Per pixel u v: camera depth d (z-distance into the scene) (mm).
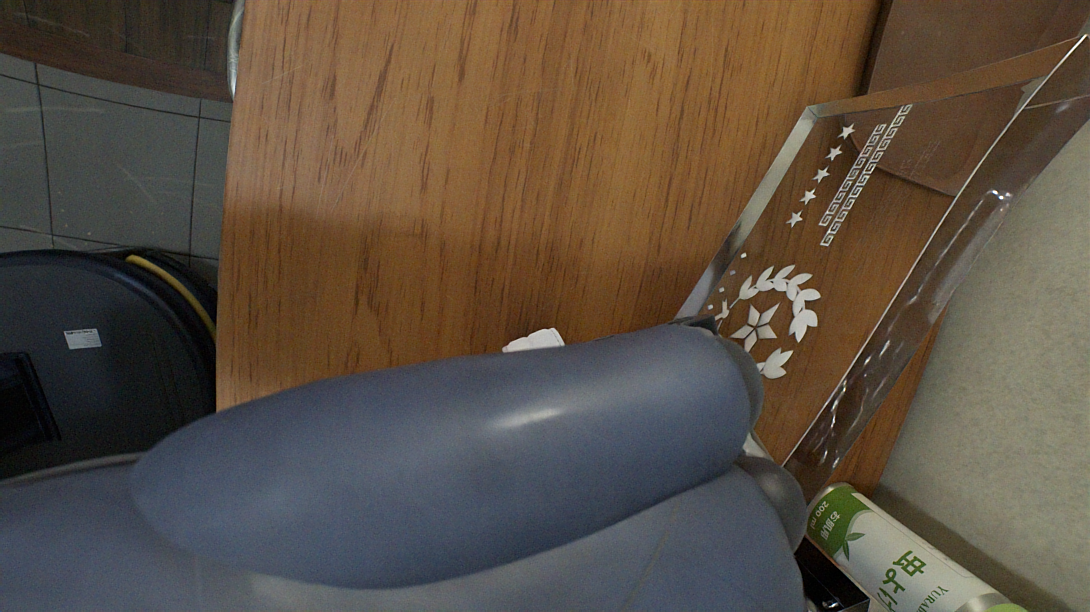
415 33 195
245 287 209
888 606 247
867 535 270
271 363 221
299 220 206
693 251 247
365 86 197
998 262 275
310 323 220
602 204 231
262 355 219
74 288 731
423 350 234
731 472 57
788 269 195
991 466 264
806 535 328
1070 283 242
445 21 196
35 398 757
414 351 233
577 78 213
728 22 218
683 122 228
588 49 210
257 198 200
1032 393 250
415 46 196
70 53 843
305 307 217
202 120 923
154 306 768
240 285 208
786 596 52
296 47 186
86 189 909
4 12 815
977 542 265
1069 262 244
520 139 216
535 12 201
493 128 212
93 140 889
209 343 868
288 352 221
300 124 196
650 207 236
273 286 212
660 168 232
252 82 187
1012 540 250
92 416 792
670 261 246
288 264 211
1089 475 227
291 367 223
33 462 794
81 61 849
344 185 207
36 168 883
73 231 925
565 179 225
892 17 229
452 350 236
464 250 225
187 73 890
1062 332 242
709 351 53
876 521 275
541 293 237
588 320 246
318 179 204
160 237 966
